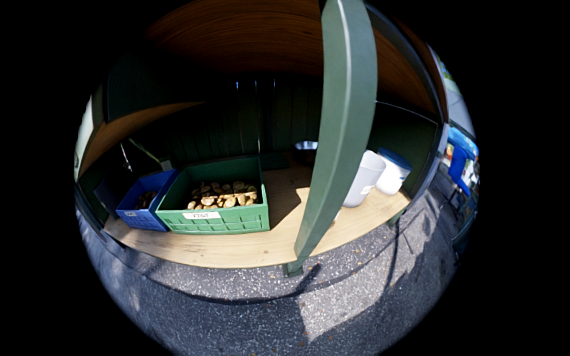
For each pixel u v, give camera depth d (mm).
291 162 710
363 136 87
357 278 356
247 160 476
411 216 561
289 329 201
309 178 576
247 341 134
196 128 625
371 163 407
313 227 167
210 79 296
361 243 516
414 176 390
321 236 200
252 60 294
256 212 280
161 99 102
